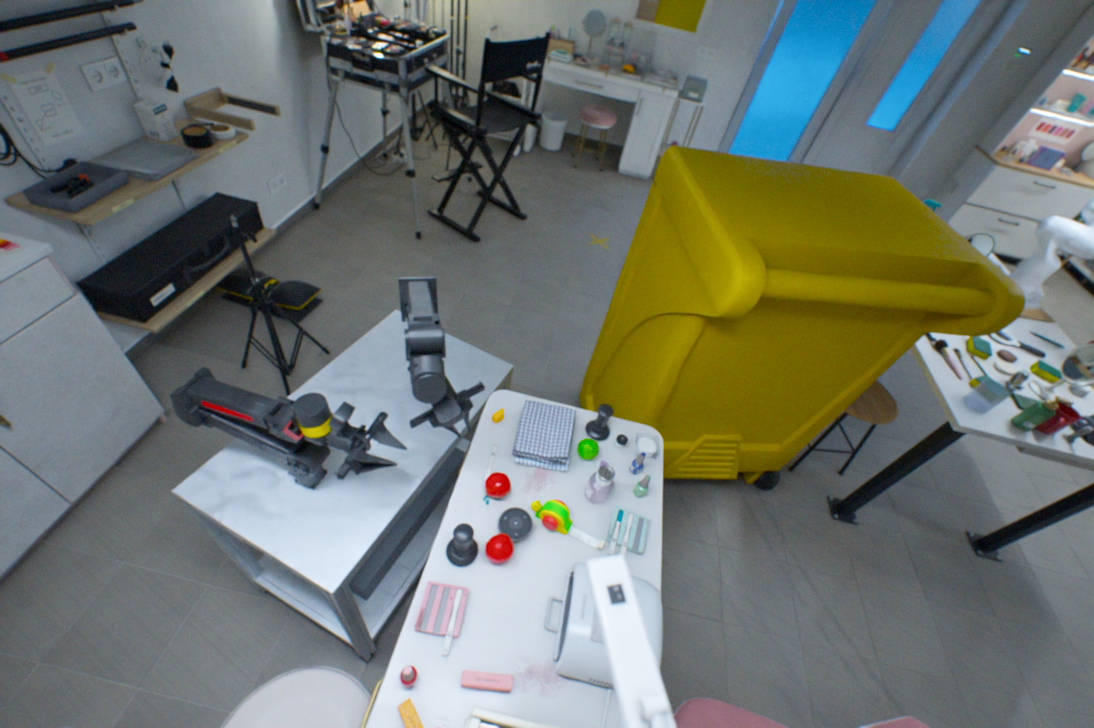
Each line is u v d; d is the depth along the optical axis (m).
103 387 1.613
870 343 1.468
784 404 1.690
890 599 1.944
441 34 2.934
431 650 0.905
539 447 1.190
